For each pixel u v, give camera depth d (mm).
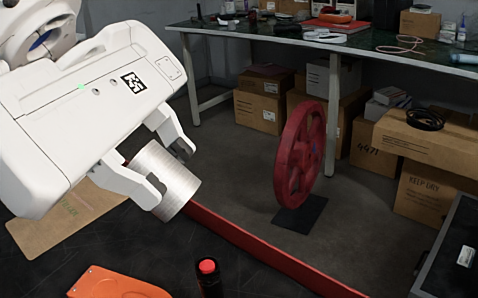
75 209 593
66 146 177
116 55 258
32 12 194
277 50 2767
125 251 500
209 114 2857
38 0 189
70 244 517
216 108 2950
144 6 2692
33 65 188
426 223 1549
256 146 2348
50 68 197
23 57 215
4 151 149
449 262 1015
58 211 591
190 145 276
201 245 501
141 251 498
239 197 1893
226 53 3179
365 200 1768
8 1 175
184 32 2283
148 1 2703
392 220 1615
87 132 194
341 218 1672
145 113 244
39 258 492
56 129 178
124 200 607
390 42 1483
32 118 173
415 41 1491
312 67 2028
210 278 300
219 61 3296
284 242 1575
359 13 1919
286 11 2232
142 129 2729
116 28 253
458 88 1897
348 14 1908
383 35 1606
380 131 1461
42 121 174
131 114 230
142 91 252
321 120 1649
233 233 485
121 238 525
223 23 2030
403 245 1467
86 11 2346
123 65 257
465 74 1131
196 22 2240
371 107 1859
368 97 2157
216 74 3408
